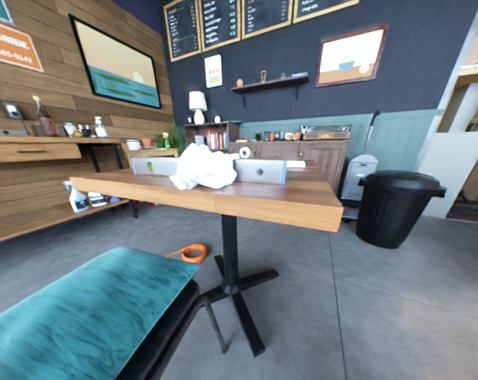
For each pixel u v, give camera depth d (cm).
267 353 64.8
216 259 111.7
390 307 82.3
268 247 131.1
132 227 165.5
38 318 27.3
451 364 61.0
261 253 124.0
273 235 148.2
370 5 142.7
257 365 61.3
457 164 159.7
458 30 127.9
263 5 173.7
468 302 84.4
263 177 34.1
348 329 72.8
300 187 31.2
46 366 22.0
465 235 144.7
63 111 158.2
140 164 44.8
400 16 137.7
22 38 131.2
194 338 70.1
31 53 136.2
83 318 27.1
